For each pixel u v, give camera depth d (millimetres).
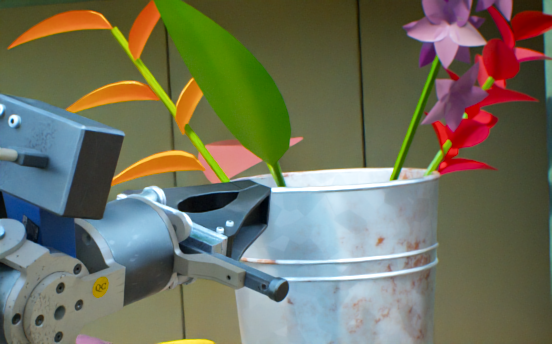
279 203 972
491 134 1334
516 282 1344
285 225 973
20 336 708
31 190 708
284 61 1391
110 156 708
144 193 811
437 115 914
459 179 1349
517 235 1338
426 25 891
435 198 1006
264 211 867
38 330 708
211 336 1454
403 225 976
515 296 1346
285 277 981
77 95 1469
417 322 998
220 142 1092
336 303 973
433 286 1018
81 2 1454
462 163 1023
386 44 1355
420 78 1349
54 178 698
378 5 1353
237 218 813
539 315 1341
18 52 1485
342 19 1366
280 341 994
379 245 969
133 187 1461
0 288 704
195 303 1456
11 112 718
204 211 851
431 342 1024
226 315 1446
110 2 1443
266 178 1095
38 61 1478
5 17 1484
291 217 969
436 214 1013
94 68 1459
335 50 1373
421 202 985
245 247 835
